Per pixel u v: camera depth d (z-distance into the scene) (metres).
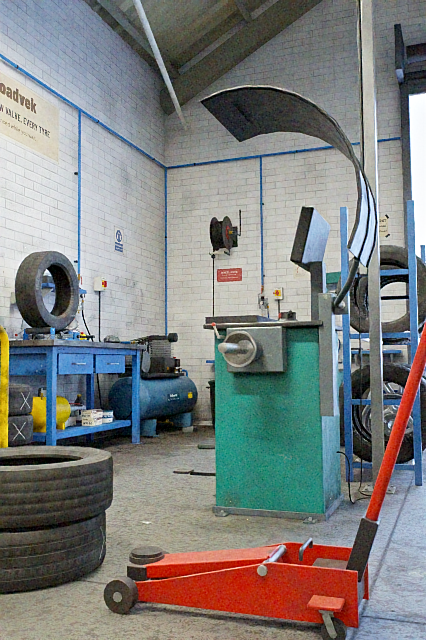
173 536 2.525
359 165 2.432
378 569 2.097
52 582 1.945
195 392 6.933
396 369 3.707
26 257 4.607
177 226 7.487
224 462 2.925
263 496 2.852
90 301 5.951
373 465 3.400
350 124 6.842
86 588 1.941
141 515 2.885
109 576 2.051
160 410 6.177
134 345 5.451
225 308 7.218
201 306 7.322
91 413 5.125
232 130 2.725
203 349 7.282
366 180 2.426
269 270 7.063
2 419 3.568
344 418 3.695
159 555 1.857
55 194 5.476
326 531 2.580
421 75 6.547
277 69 7.167
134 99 6.917
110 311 6.292
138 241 6.902
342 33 6.930
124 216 6.623
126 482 3.709
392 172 6.658
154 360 6.539
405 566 2.126
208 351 7.259
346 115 6.862
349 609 1.567
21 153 5.058
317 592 1.597
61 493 1.966
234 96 2.426
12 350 4.541
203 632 1.614
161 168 7.512
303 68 7.061
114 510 2.990
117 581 1.747
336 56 6.939
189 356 7.338
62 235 5.556
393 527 2.634
